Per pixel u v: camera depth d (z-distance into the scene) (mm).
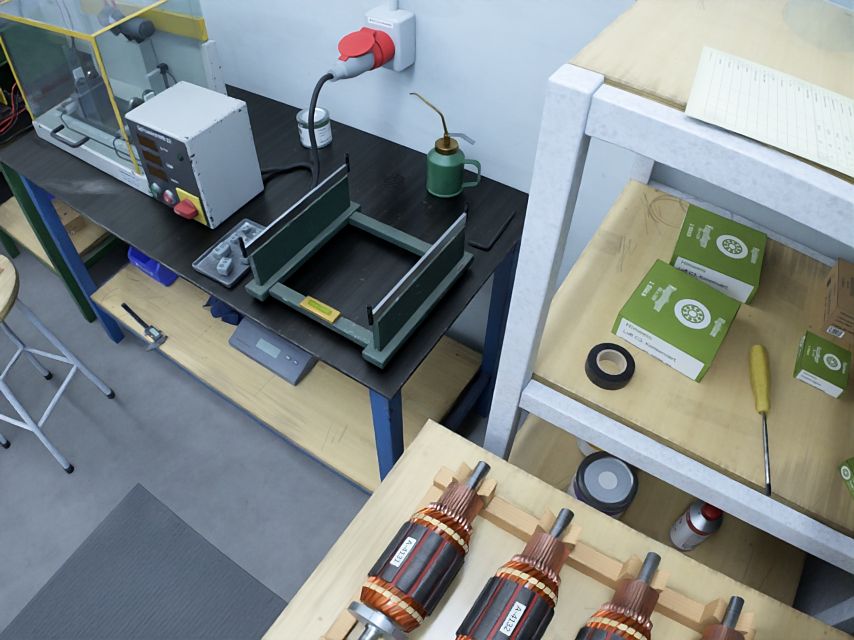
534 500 726
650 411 697
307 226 1023
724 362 746
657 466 667
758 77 445
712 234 852
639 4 536
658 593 575
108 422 1719
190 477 1616
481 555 680
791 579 920
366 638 552
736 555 957
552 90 424
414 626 564
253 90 1491
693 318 743
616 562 644
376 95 1276
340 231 1115
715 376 731
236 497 1584
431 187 1181
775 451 658
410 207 1164
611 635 528
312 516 1559
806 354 726
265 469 1644
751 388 719
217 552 1475
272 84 1436
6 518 1482
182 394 1798
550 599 567
